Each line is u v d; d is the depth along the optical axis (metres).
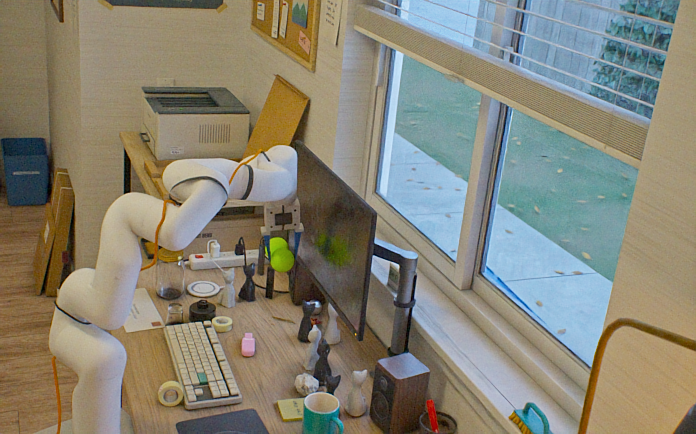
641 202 1.407
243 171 1.888
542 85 1.677
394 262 2.075
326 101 2.700
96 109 3.389
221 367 2.112
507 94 1.790
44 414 3.143
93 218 3.545
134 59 3.373
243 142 3.194
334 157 2.667
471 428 1.954
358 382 1.999
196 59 3.464
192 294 2.505
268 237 2.169
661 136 1.360
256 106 3.419
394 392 1.914
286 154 2.039
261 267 2.665
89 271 1.760
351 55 2.564
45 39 4.986
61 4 3.802
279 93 3.030
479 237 2.147
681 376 1.349
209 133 3.131
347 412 2.036
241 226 2.935
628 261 1.443
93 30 3.279
